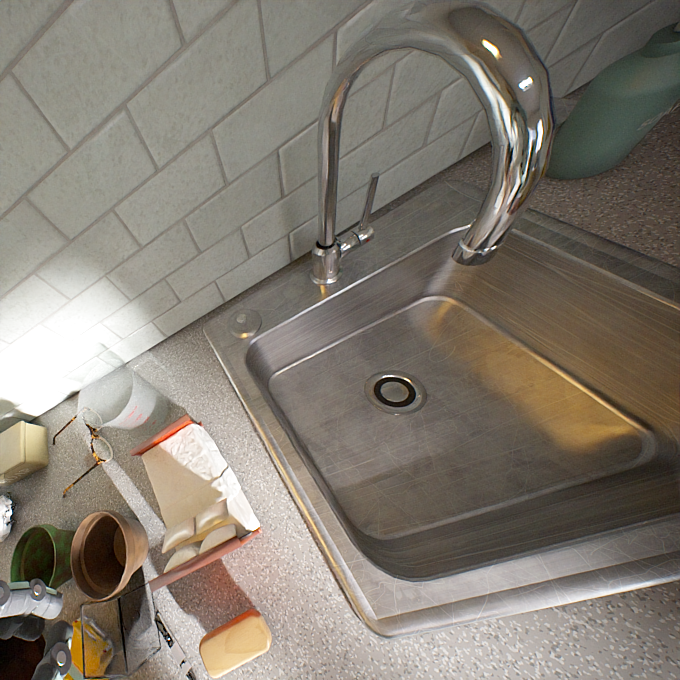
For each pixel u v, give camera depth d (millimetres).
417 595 293
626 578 240
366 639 299
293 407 585
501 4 305
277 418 437
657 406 342
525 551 274
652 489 293
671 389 323
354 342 580
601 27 356
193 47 261
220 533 324
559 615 250
